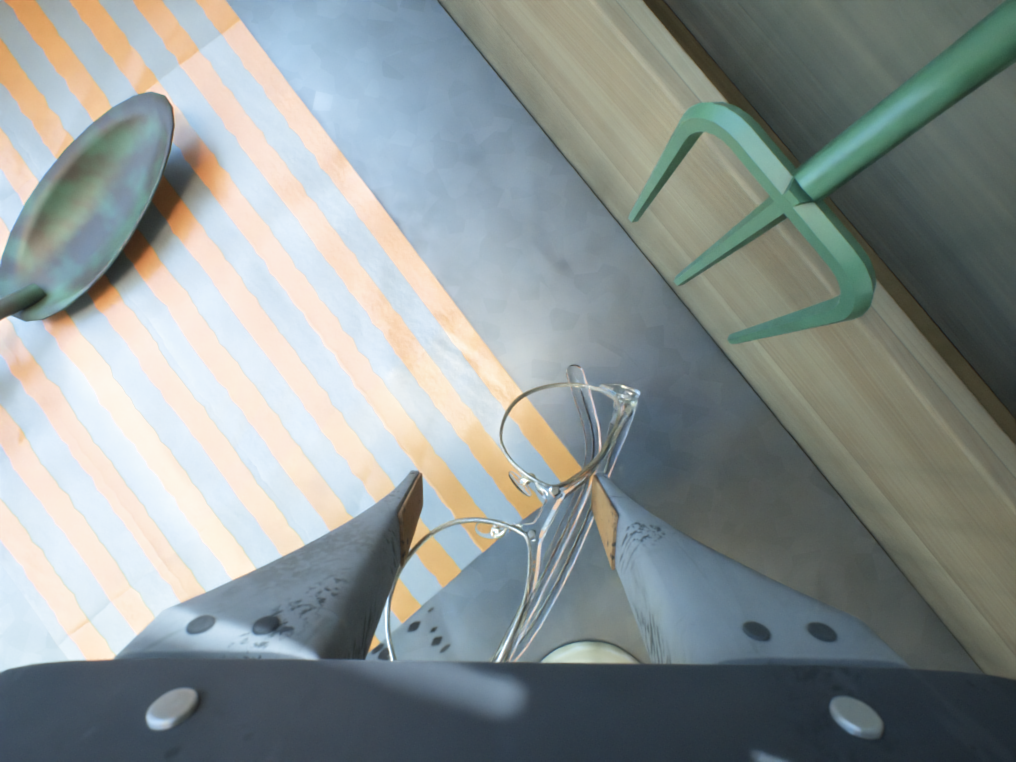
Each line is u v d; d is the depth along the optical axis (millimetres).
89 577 291
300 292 300
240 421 295
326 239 300
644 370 298
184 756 58
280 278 300
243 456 294
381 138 307
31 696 66
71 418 296
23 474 293
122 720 62
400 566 143
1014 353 226
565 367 298
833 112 223
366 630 107
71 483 294
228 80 309
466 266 302
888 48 188
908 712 64
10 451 295
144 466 295
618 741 60
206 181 304
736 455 295
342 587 101
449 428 295
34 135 307
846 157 109
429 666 71
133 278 299
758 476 294
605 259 302
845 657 81
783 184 121
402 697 66
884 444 225
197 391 295
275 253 301
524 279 302
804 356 232
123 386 296
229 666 71
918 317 398
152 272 299
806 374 241
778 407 287
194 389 295
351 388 296
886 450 226
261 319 297
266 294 299
